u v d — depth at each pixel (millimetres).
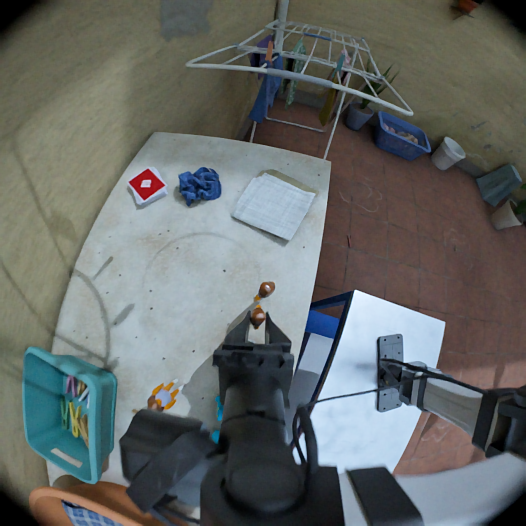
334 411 377
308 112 1719
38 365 225
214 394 312
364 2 636
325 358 787
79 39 141
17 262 217
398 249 1332
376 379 403
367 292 1220
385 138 1509
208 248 389
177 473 75
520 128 900
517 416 70
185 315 350
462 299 1262
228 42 604
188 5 283
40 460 182
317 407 379
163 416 125
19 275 224
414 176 1590
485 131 1196
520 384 1030
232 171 448
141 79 341
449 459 832
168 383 310
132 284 357
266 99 479
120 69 268
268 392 169
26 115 147
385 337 425
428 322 453
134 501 59
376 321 445
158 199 414
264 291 267
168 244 386
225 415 149
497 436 83
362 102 1433
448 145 1418
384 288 1236
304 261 396
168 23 283
